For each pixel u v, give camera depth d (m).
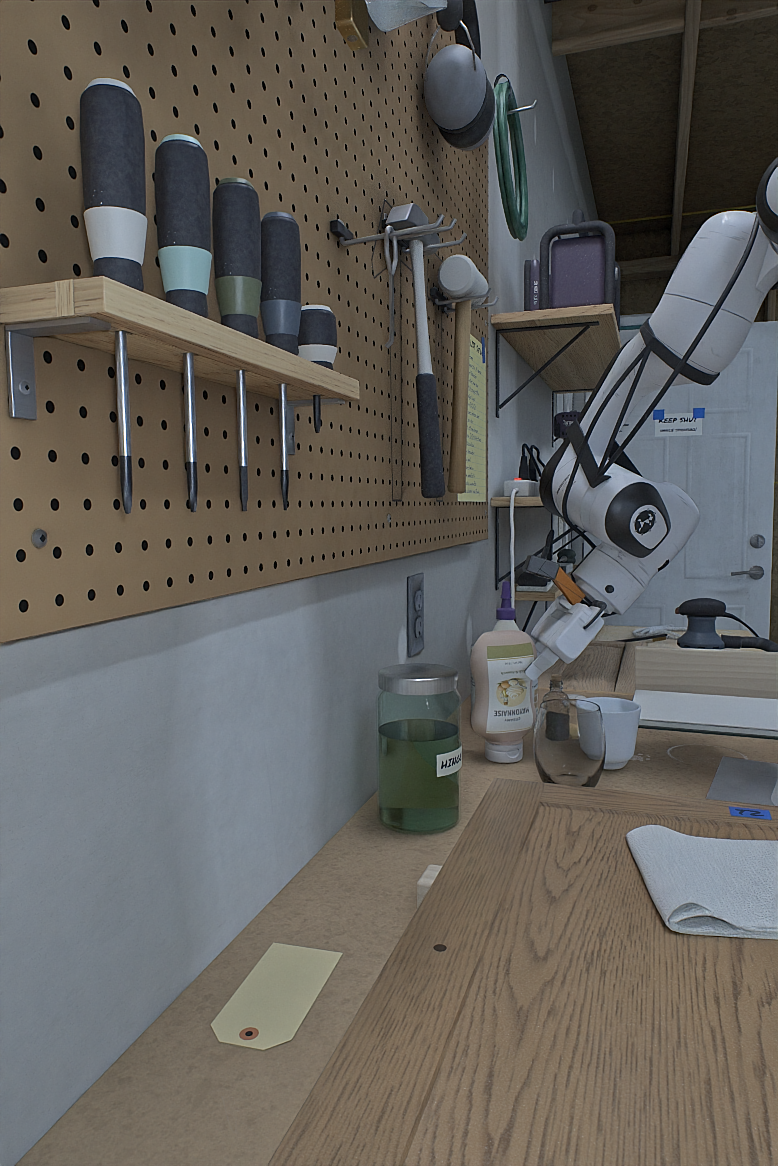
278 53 0.650
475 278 1.074
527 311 1.581
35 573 0.405
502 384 1.744
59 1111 0.465
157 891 0.554
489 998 0.487
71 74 0.423
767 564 3.527
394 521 0.962
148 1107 0.470
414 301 0.934
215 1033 0.534
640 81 2.917
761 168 3.690
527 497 1.614
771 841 0.694
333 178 0.763
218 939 0.633
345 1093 0.403
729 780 0.981
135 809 0.528
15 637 0.393
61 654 0.460
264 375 0.538
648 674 1.459
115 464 0.464
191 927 0.596
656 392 3.568
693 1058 0.432
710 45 2.692
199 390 0.547
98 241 0.388
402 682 0.842
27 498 0.399
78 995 0.479
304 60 0.697
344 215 0.792
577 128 3.177
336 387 0.619
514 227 1.288
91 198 0.386
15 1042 0.432
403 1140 0.372
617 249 4.600
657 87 2.961
